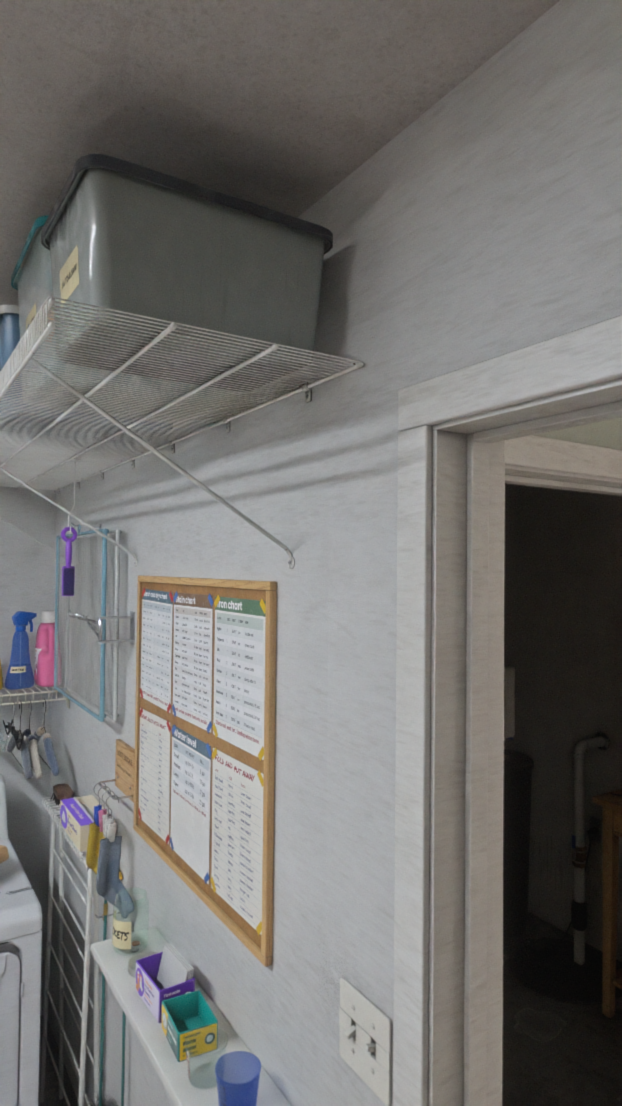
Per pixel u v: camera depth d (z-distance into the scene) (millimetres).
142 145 971
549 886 3609
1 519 2439
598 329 655
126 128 934
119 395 1204
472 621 875
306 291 985
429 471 862
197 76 833
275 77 834
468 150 825
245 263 931
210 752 1395
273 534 1213
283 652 1174
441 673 860
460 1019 868
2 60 810
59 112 902
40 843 2679
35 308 1143
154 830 1663
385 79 835
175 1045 1220
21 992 1829
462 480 884
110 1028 1962
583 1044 2685
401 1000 876
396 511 925
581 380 670
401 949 878
